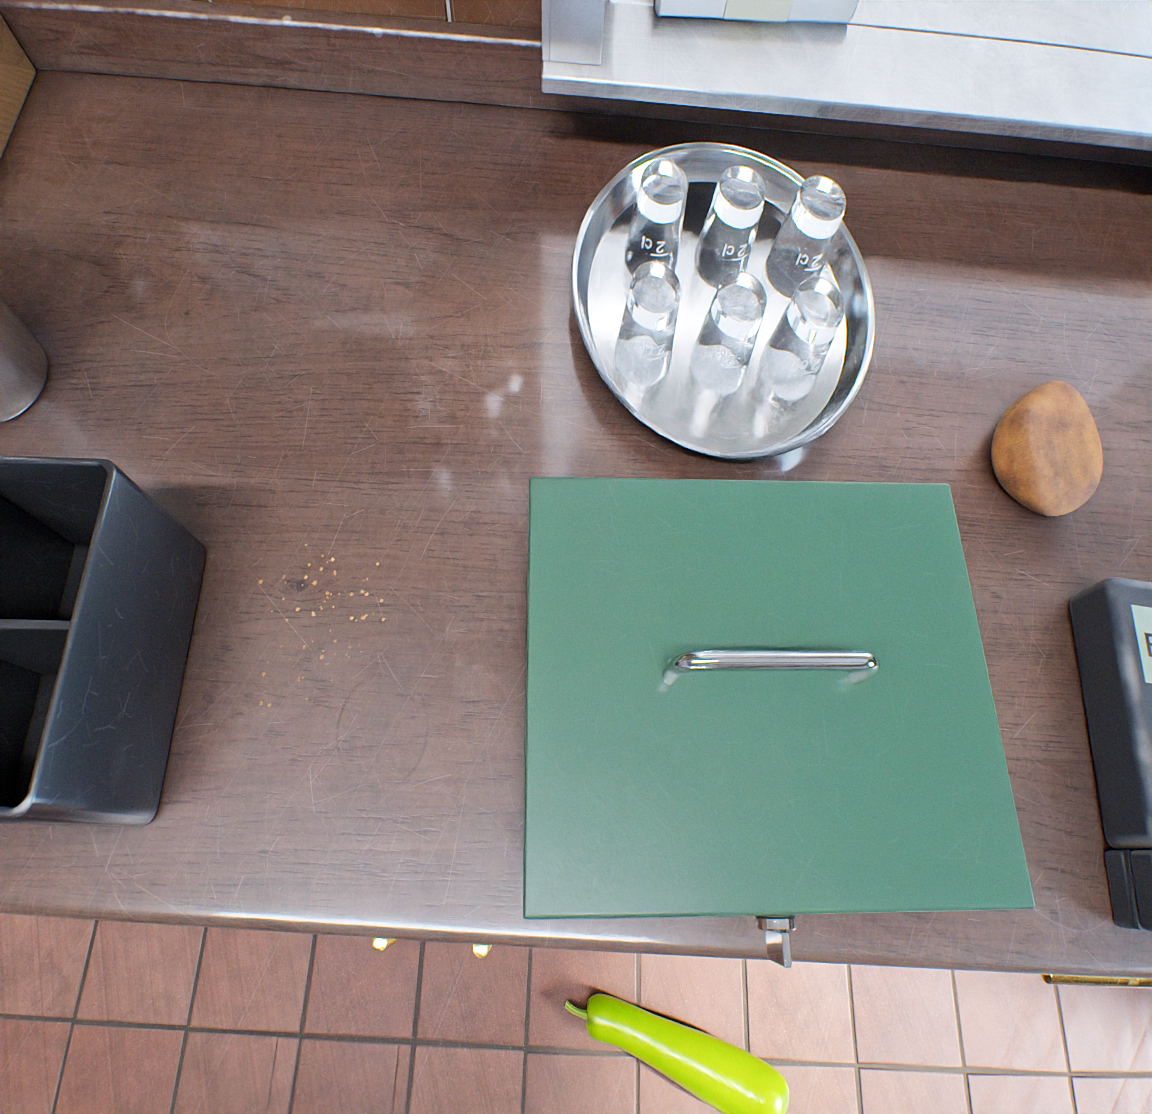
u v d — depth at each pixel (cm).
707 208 52.3
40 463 32.7
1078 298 51.5
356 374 46.6
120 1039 109.1
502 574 42.4
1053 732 40.6
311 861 36.6
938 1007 115.4
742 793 30.2
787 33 49.1
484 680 40.2
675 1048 105.7
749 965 116.3
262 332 47.4
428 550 42.7
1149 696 37.4
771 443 45.7
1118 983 45.8
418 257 50.0
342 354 47.1
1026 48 49.8
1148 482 46.5
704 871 29.1
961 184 54.8
